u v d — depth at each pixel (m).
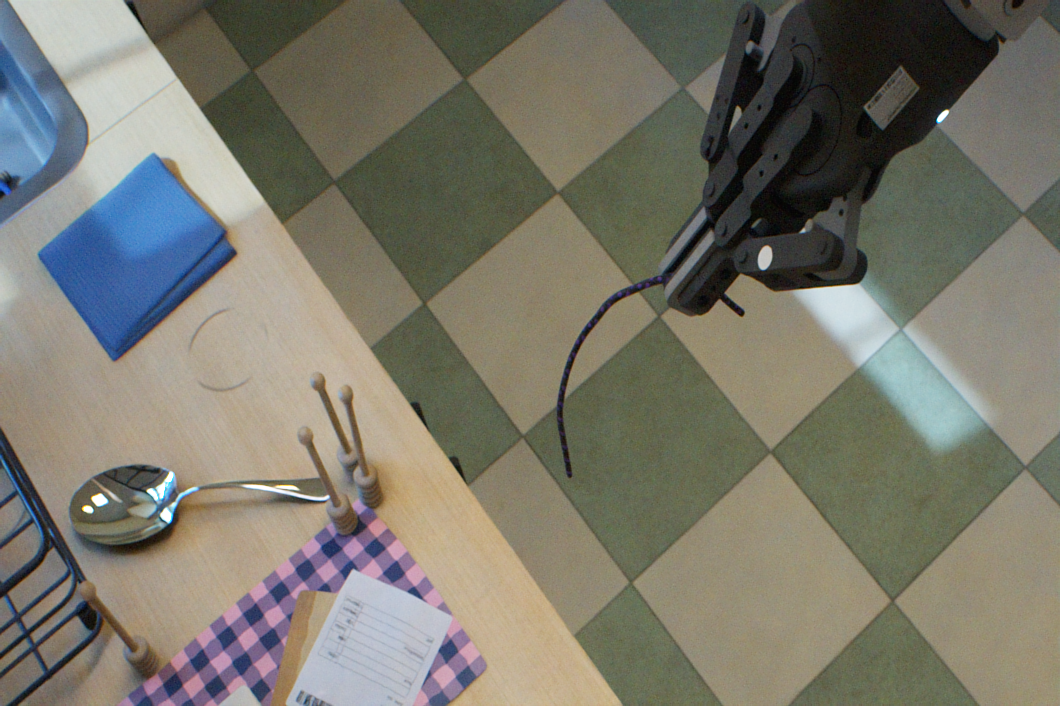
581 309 2.306
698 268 0.605
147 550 1.106
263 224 1.221
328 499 1.083
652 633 2.083
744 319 2.283
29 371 1.176
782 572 2.109
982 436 2.180
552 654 1.055
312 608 1.073
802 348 2.257
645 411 2.227
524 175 2.416
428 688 1.047
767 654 2.061
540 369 2.266
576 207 2.385
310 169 2.444
